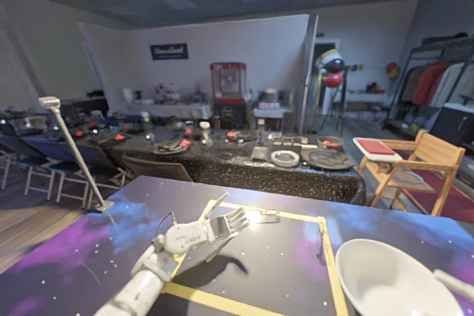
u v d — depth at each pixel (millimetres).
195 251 613
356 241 554
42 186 2211
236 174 1264
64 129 641
